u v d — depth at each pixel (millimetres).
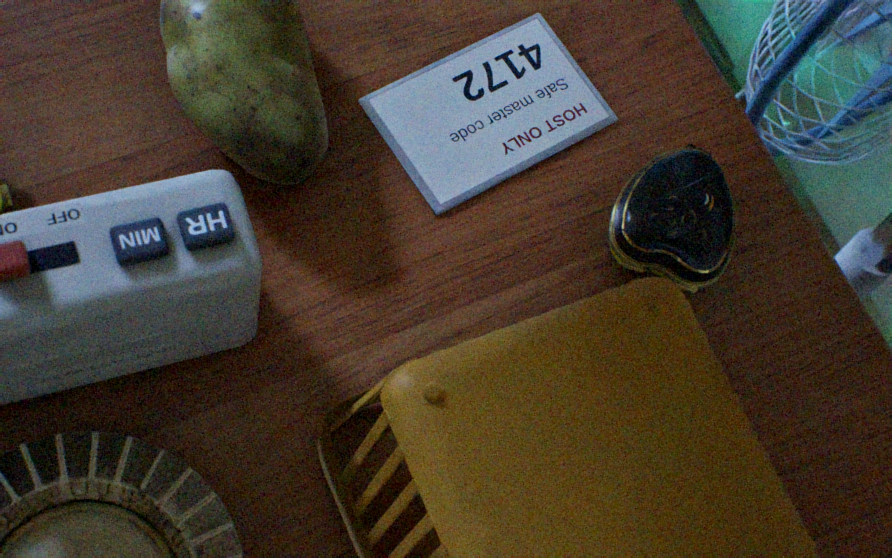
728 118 609
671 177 561
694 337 475
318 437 526
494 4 613
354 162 572
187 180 480
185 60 533
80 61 570
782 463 551
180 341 500
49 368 484
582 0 621
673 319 476
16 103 559
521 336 466
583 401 459
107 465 496
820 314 579
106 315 462
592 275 570
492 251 567
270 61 535
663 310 474
